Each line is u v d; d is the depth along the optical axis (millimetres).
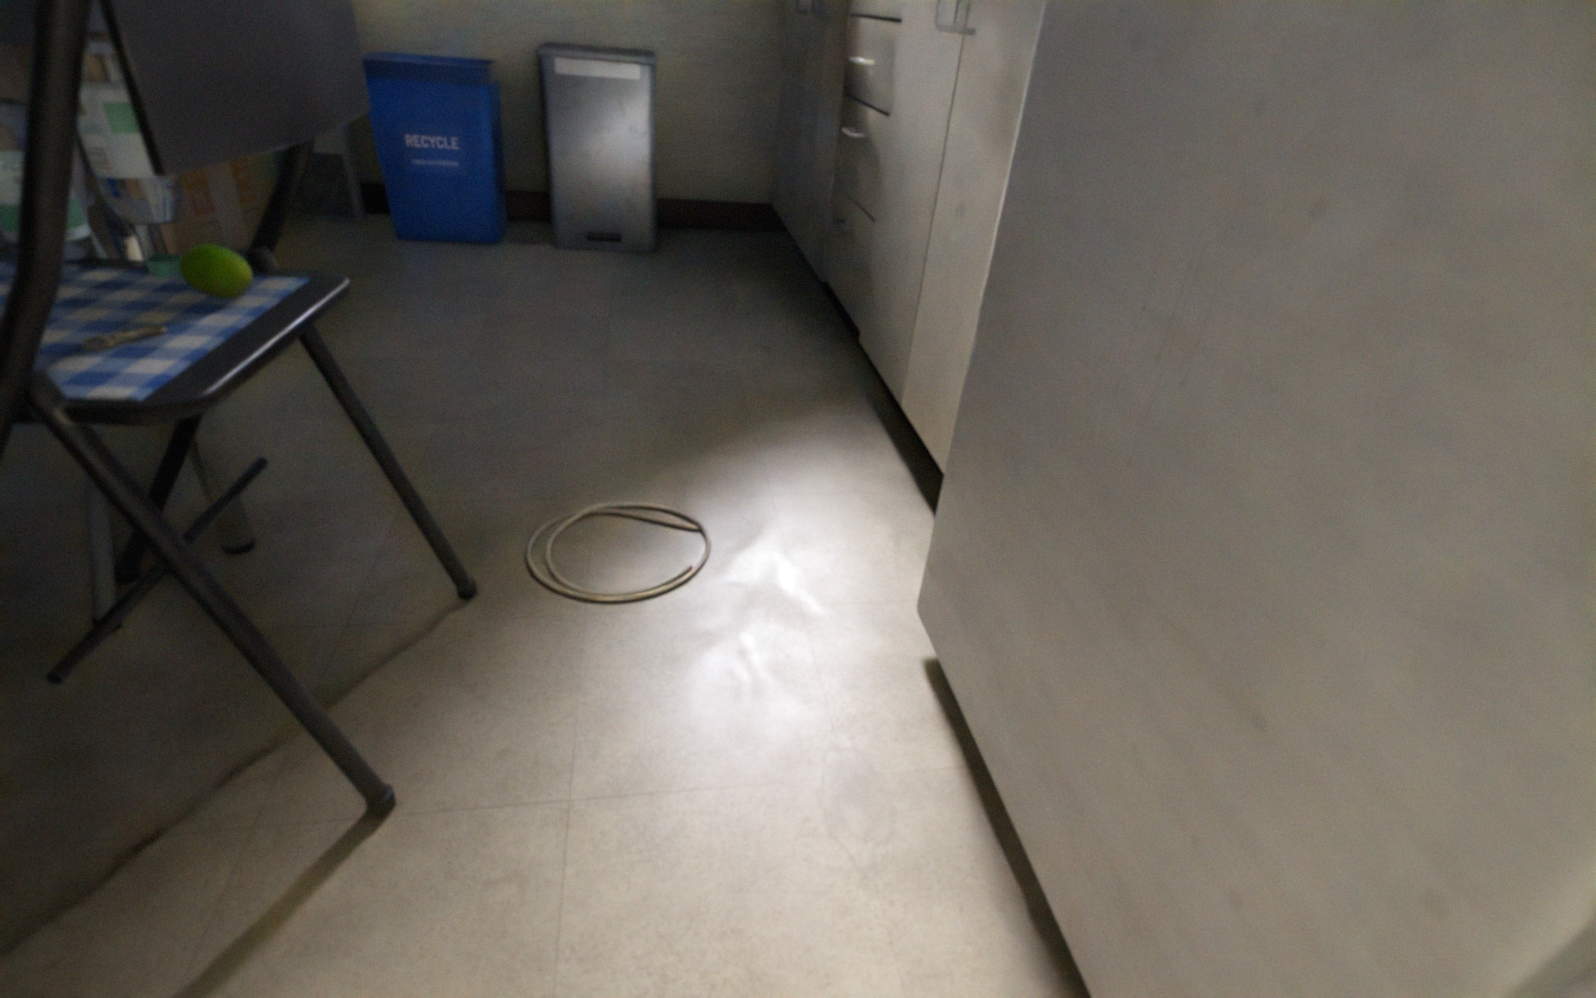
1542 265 327
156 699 918
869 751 940
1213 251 515
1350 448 417
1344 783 424
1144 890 599
